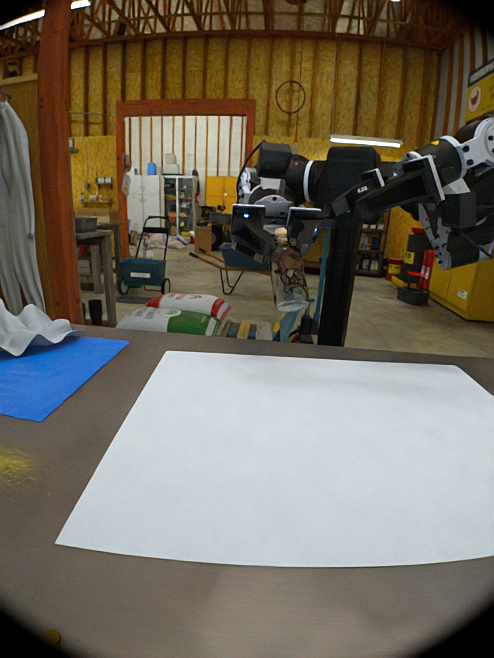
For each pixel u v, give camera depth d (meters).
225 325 2.927
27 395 0.335
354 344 2.921
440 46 5.092
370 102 5.689
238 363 0.437
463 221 0.379
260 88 5.815
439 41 5.368
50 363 0.408
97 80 6.014
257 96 5.865
